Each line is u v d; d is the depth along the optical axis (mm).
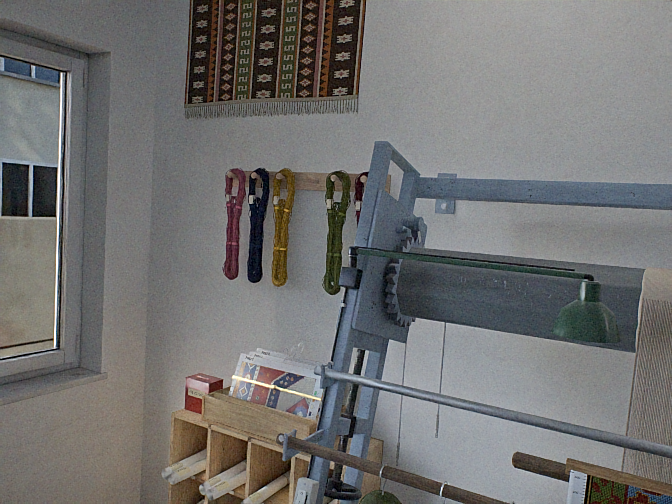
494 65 1938
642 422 1225
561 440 1871
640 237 1736
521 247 1914
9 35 2296
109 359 2673
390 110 2137
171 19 2684
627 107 1742
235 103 2503
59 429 2486
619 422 1783
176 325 2737
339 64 2233
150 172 2774
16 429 2321
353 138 2220
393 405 2173
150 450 2858
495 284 1463
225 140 2544
